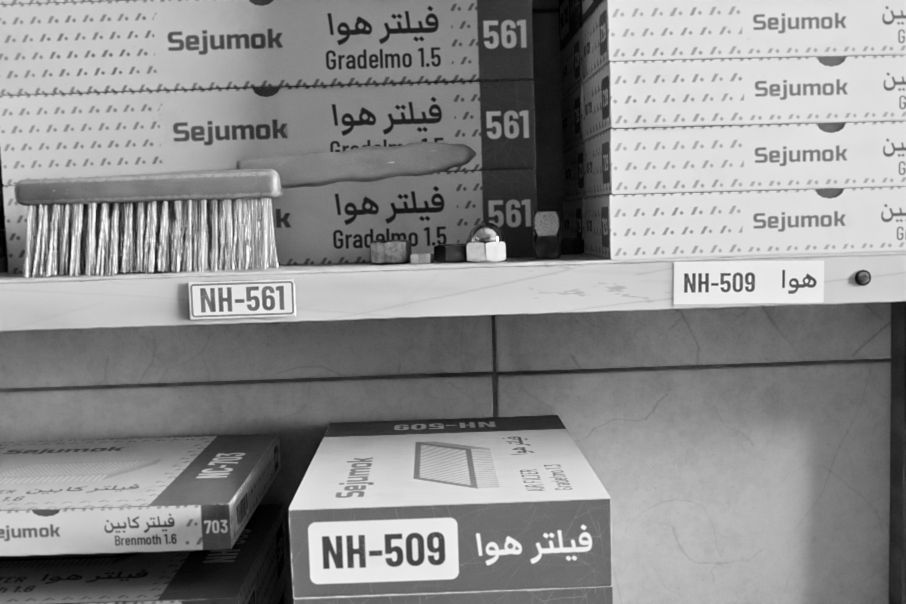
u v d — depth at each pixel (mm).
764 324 868
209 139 702
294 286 623
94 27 693
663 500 877
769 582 885
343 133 704
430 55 699
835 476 879
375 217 709
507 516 592
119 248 649
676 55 624
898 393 858
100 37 693
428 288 627
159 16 693
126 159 702
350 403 864
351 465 690
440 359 863
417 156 651
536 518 592
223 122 701
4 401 856
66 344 854
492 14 698
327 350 860
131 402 859
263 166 649
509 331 863
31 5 690
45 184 642
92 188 640
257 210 674
